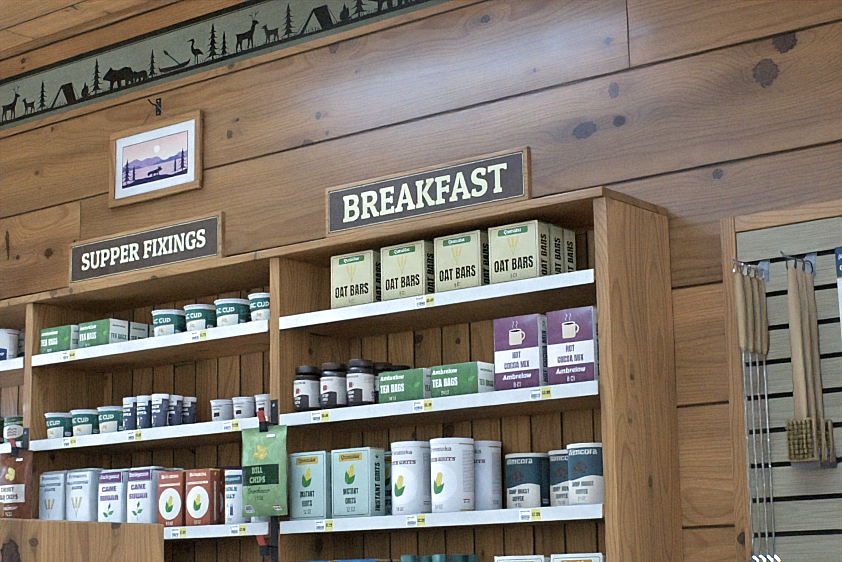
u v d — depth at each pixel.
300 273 4.376
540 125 4.219
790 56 3.808
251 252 4.790
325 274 4.455
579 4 4.195
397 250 4.097
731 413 3.748
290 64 4.797
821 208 3.680
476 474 3.996
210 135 4.963
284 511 4.136
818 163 3.728
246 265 4.424
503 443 4.145
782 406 3.679
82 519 4.673
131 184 5.131
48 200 5.394
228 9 4.989
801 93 3.778
